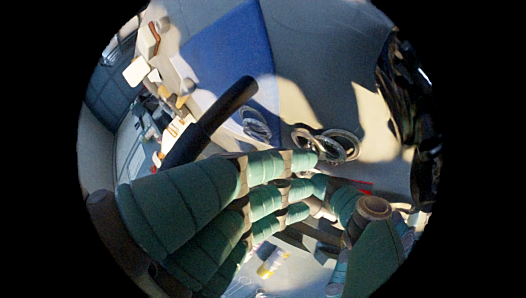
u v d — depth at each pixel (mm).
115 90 670
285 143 174
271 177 90
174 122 380
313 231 398
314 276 249
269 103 119
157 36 67
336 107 74
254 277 285
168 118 782
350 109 66
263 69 84
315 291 181
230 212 66
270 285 253
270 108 126
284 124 137
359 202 52
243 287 249
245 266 320
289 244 278
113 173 603
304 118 108
